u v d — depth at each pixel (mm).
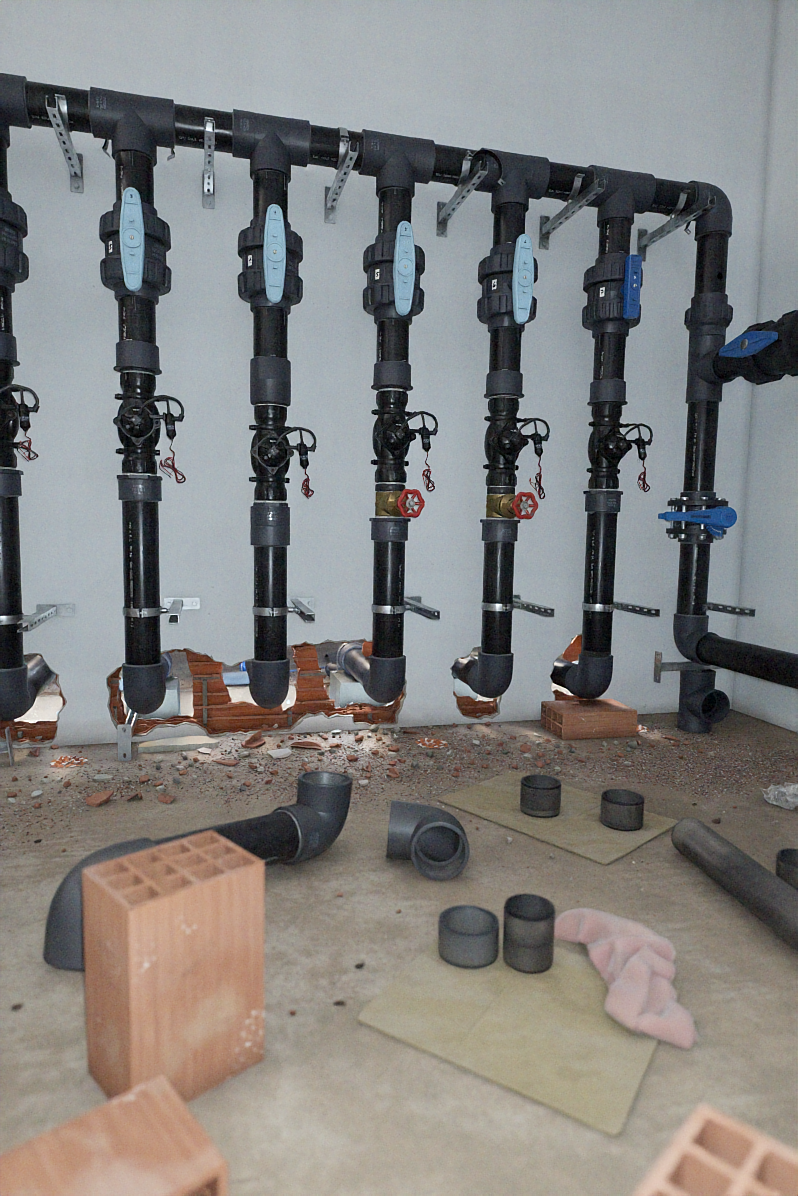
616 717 2781
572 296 2882
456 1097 1023
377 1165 913
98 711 2592
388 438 2454
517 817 1999
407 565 2823
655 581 3104
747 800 2166
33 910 1491
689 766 2467
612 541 2752
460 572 2880
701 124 2946
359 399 2713
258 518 2421
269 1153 927
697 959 1361
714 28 2919
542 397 2893
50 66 2356
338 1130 964
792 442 2916
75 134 2393
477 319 2795
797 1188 572
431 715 2910
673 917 1507
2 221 2138
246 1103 1006
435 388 2781
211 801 2086
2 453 2214
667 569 3113
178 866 1043
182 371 2549
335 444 2707
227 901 1022
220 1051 1035
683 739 2778
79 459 2494
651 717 3097
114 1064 984
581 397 2935
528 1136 960
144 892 987
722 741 2765
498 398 2598
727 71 2952
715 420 2812
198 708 2731
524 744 2648
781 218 2961
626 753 2597
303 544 2714
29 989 1241
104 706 2595
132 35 2406
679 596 2915
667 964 1230
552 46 2762
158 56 2432
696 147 2951
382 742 2660
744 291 3072
